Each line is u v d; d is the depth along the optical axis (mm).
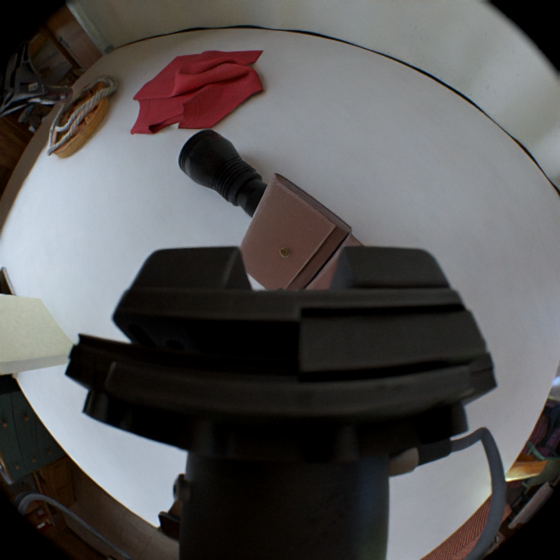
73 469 968
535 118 138
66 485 790
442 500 161
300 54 265
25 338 152
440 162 224
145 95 266
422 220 217
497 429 171
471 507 144
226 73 240
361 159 230
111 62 335
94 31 230
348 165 230
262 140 241
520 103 142
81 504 895
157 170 247
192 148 184
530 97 110
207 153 184
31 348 151
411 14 137
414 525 157
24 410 525
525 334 186
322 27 257
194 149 184
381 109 239
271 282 204
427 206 219
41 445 611
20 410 494
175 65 282
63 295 237
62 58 698
